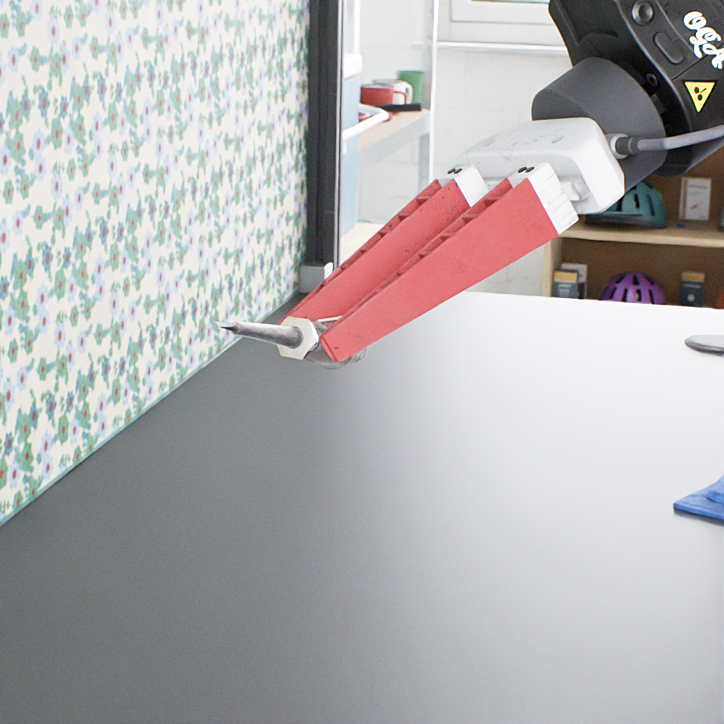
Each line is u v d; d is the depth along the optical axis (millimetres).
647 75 781
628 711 1106
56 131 1460
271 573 1322
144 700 1105
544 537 1412
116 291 1630
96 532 1399
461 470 1577
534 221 744
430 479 1550
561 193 747
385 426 1706
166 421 1705
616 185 746
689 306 4783
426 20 4221
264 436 1664
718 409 1792
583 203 754
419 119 4103
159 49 1693
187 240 1825
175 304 1803
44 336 1470
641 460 1618
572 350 2021
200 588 1290
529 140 782
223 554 1359
